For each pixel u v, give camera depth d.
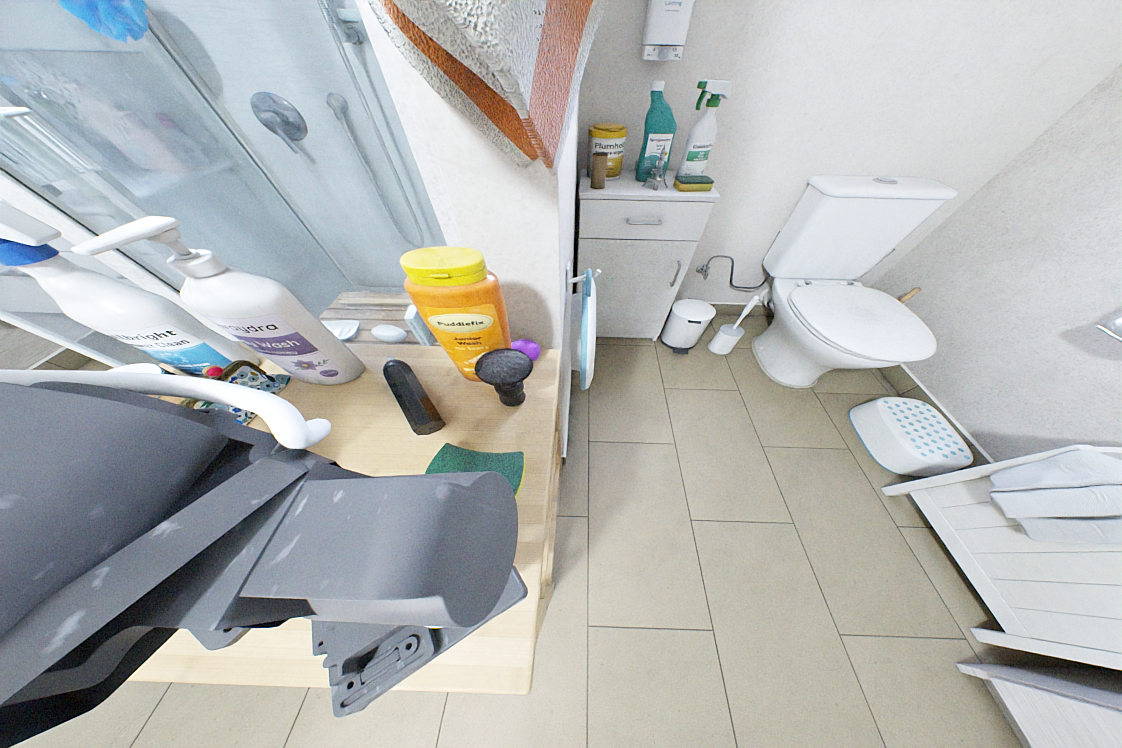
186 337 0.365
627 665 0.769
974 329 1.121
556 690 0.738
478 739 0.686
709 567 0.911
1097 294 0.859
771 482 1.086
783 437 1.208
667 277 1.199
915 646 0.800
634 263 1.147
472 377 0.414
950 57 0.839
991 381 1.068
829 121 0.967
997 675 0.703
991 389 1.067
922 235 1.288
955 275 1.185
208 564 0.089
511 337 0.496
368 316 0.950
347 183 1.167
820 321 1.059
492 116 0.243
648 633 0.810
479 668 0.237
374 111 0.974
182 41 0.851
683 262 1.137
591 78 0.896
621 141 0.925
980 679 0.760
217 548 0.092
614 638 0.802
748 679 0.755
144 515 0.086
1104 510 0.605
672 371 1.434
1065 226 0.922
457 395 0.413
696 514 1.011
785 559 0.928
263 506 0.099
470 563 0.104
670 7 0.730
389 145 1.054
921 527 0.994
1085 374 0.873
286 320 0.321
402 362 0.419
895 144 1.015
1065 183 0.926
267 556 0.088
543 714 0.712
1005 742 0.693
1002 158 1.041
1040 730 0.622
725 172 1.102
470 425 0.382
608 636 0.805
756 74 0.879
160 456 0.088
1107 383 0.836
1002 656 0.789
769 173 1.101
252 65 0.889
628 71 0.881
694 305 1.374
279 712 0.709
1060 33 0.796
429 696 0.729
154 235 0.243
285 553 0.088
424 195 1.198
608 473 1.101
